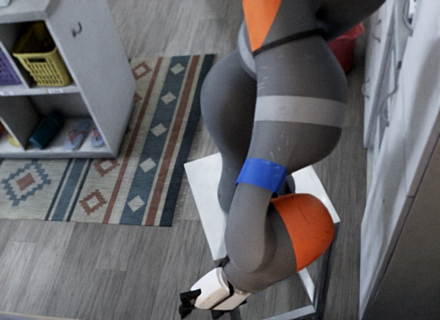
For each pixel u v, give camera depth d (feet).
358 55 8.511
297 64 1.910
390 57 5.567
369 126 6.620
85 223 7.845
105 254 7.426
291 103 1.965
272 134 2.044
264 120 2.076
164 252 7.206
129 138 8.651
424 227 3.679
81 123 8.510
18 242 7.945
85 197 8.129
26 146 8.544
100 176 8.310
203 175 4.574
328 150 2.081
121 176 8.203
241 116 3.168
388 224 4.106
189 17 10.233
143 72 9.567
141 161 8.285
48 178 8.566
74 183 8.358
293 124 1.987
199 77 9.114
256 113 2.141
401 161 3.723
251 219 2.101
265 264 2.168
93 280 7.220
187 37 9.879
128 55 9.997
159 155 8.267
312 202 2.204
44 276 7.460
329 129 2.013
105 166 8.412
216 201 4.377
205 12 10.202
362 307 5.501
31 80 7.106
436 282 4.415
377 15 6.596
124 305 6.877
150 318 6.677
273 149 2.042
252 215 2.096
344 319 6.073
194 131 8.389
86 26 6.861
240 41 2.585
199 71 9.205
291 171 2.078
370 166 6.809
